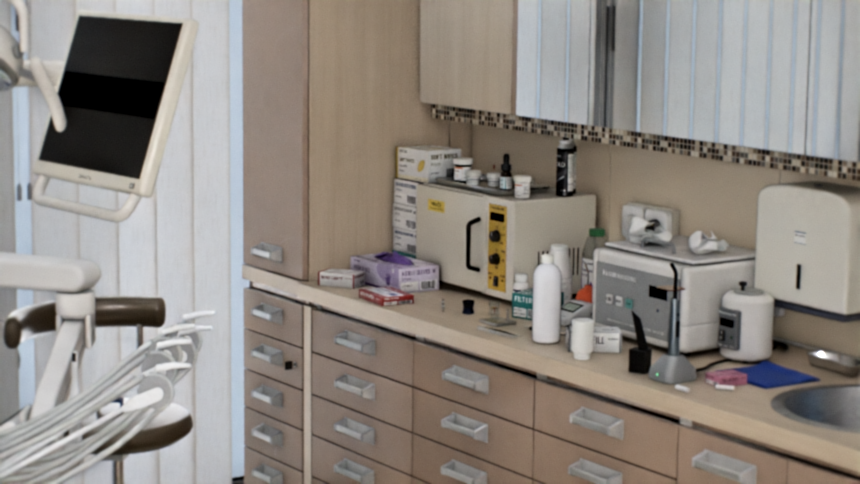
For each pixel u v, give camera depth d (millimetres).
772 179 4444
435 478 4709
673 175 4723
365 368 4933
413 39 5253
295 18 5079
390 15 5201
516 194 4859
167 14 5248
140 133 3643
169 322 5380
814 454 3616
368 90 5194
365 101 5193
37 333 4796
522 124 4954
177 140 5311
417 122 5298
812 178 4340
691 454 3931
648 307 4349
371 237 5264
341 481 5075
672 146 4489
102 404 3020
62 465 3113
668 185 4741
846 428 3675
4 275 3711
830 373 4147
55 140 3860
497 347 4420
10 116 5015
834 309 4144
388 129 5247
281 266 5245
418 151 5161
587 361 4237
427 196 5104
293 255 5187
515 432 4423
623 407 4106
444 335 4592
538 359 4296
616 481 4113
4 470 3124
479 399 4530
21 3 3399
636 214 4787
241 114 5581
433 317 4702
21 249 5254
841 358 4208
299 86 5090
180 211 5344
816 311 4196
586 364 4207
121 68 3745
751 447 3796
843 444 3568
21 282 3698
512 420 4429
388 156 5259
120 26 3784
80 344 3638
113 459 4672
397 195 5252
